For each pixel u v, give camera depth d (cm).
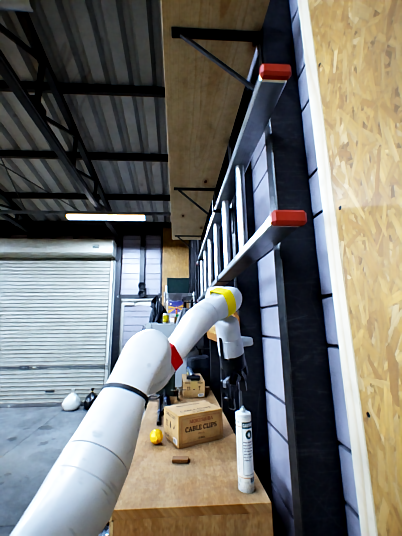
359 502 39.9
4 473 277.2
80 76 280.6
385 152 35.1
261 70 59.4
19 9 163.1
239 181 91.7
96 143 366.3
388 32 34.7
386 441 34.8
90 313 546.6
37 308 543.6
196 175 171.2
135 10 228.3
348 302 42.6
